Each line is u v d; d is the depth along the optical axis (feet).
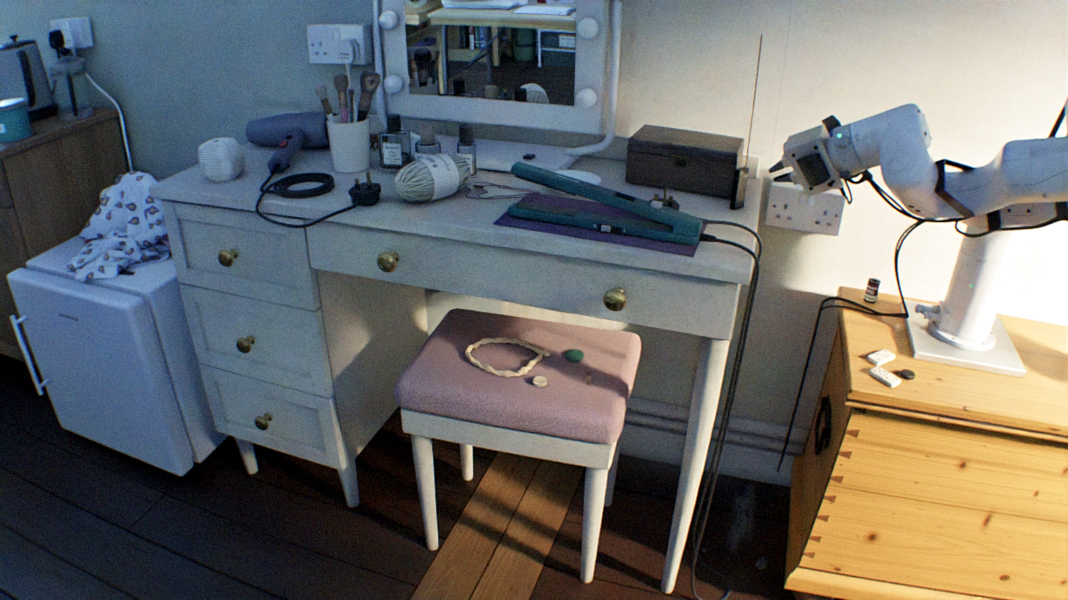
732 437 5.236
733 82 4.135
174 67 5.360
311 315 4.075
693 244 3.244
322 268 3.882
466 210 3.622
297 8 4.784
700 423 3.669
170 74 5.406
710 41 4.063
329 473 5.344
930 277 4.270
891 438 3.444
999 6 3.405
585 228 3.414
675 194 3.924
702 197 3.897
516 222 3.455
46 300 4.575
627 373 4.105
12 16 5.692
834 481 3.675
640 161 3.957
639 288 3.328
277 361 4.399
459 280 3.627
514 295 3.564
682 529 4.081
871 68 3.825
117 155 5.780
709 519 5.006
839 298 4.152
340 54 4.648
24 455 5.216
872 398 3.314
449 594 4.363
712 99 4.225
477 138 4.603
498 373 4.025
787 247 4.507
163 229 4.866
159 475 5.174
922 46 3.665
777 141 4.215
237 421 4.845
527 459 5.583
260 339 4.358
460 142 3.944
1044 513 3.337
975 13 3.473
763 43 3.968
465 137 3.915
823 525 3.834
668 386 5.291
